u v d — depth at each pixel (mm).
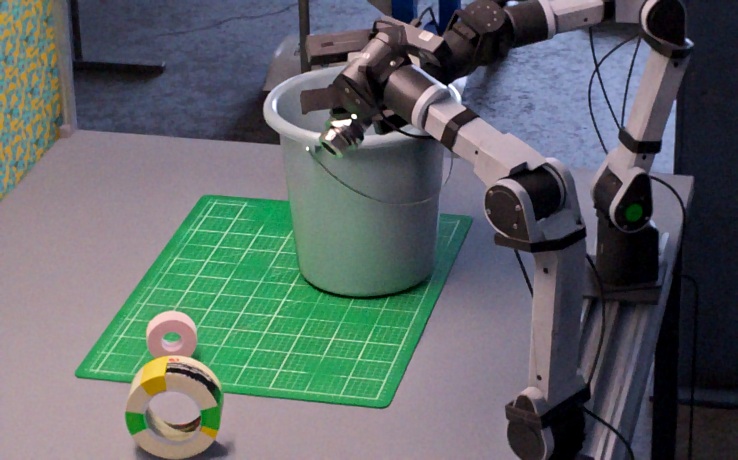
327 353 3021
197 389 2740
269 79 5970
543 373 2488
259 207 3456
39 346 3066
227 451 2800
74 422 2875
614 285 3123
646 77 3042
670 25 2957
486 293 3177
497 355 3010
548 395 2496
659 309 3119
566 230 2434
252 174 3579
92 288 3223
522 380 2945
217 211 3447
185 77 6224
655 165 5592
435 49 2796
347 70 2531
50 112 3689
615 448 2770
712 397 4499
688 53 2997
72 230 3404
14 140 3544
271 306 3151
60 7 3653
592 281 3145
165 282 3228
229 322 3110
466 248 3312
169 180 3566
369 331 3075
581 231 2427
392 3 5705
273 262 3279
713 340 4484
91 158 3654
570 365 2501
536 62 6261
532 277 3220
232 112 5981
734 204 4346
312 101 2666
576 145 5719
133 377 2974
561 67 6221
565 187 2448
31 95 3600
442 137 2477
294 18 6640
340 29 6544
